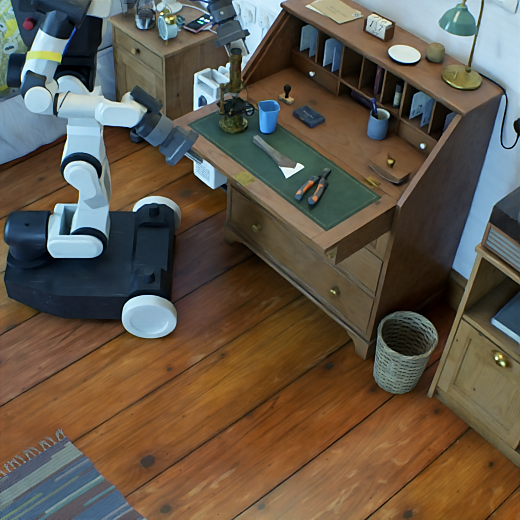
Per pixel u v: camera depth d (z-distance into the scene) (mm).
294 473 2734
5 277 3034
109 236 3207
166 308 2967
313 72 2945
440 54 2571
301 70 2995
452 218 2859
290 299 3257
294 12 2787
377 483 2711
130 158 3800
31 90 2193
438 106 2593
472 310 2623
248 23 3431
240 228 3330
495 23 2463
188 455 2754
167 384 2951
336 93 2910
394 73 2569
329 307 3098
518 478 2734
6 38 3308
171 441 2789
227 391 2944
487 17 2476
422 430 2863
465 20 2285
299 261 3110
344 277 2933
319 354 3078
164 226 3228
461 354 2709
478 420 2799
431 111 2674
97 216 2944
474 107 2442
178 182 3698
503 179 2764
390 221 2575
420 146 2693
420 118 2721
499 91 2514
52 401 2870
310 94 2912
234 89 2629
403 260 2773
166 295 3004
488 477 2736
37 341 3049
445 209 2768
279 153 2654
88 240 2976
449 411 2923
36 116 3656
